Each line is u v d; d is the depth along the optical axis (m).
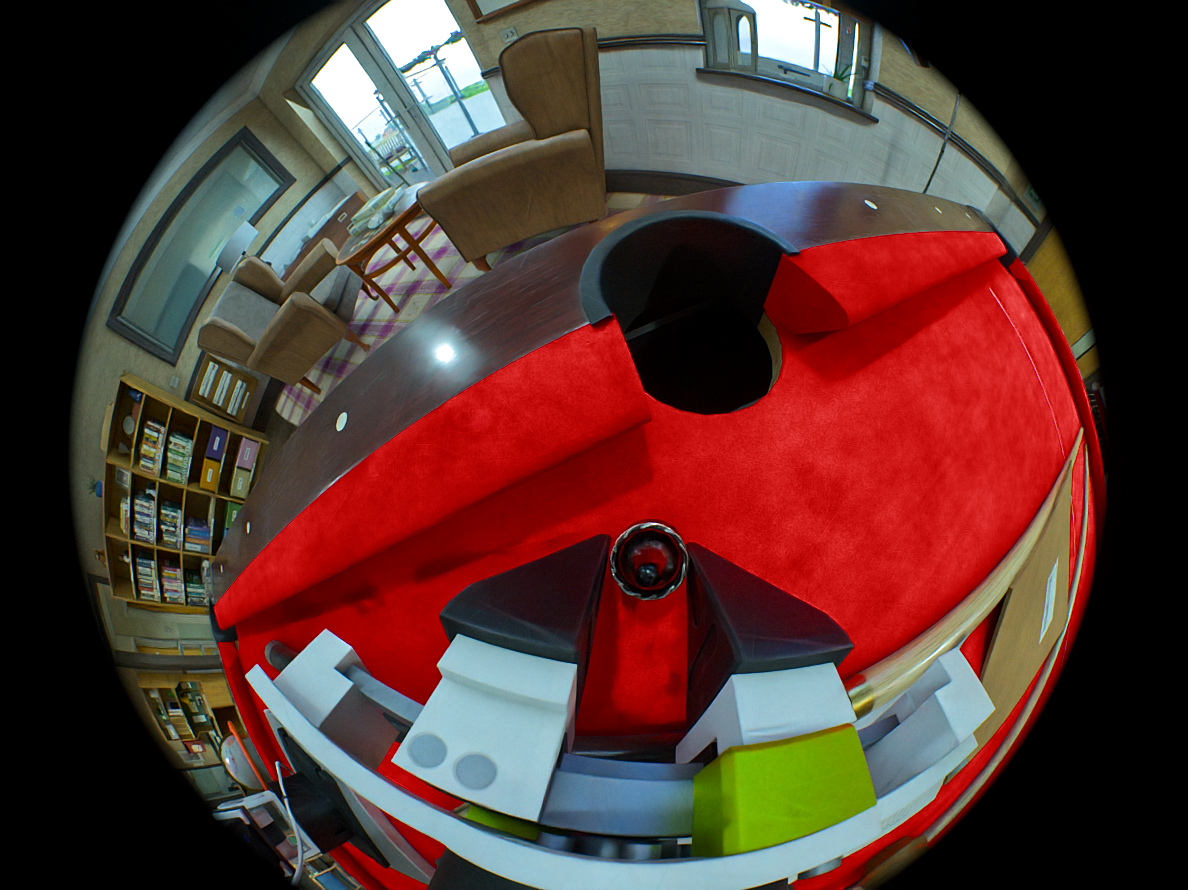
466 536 0.133
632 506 0.120
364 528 0.103
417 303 1.382
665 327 0.163
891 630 0.075
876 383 0.106
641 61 0.460
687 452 0.121
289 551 0.116
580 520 0.124
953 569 0.068
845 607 0.087
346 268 1.155
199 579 0.869
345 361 1.448
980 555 0.060
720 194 0.112
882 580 0.084
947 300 0.096
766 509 0.108
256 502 0.143
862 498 0.097
